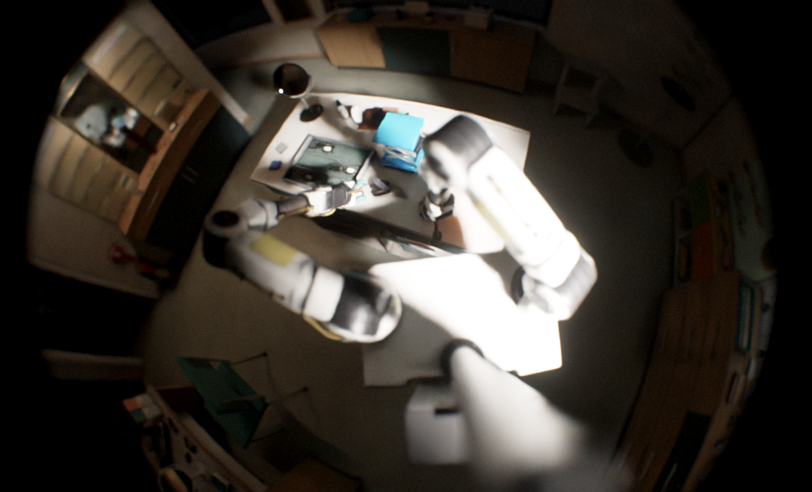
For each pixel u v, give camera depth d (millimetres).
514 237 344
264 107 2594
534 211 334
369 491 1369
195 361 1065
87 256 1204
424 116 1053
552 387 1392
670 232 1460
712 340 688
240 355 1798
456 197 924
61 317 1465
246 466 1520
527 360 459
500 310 496
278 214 521
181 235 1988
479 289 515
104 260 1398
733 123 734
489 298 507
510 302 497
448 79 2215
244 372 1753
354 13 1774
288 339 1771
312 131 1142
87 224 1155
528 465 55
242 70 3103
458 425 301
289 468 1485
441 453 292
